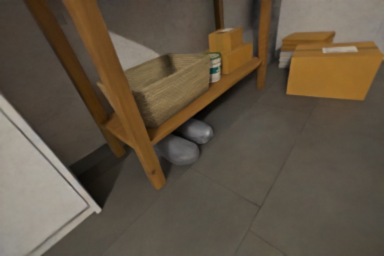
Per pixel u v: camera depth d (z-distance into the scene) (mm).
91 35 355
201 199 592
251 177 632
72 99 683
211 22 1161
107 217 589
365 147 664
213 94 773
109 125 690
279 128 827
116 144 796
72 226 572
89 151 786
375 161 610
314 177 593
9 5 510
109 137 761
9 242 443
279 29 1541
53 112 650
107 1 683
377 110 826
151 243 502
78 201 543
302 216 500
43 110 627
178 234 511
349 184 557
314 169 619
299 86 1017
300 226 481
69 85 664
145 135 530
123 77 429
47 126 648
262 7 921
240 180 629
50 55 601
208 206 568
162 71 885
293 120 860
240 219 519
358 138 705
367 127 747
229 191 600
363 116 807
